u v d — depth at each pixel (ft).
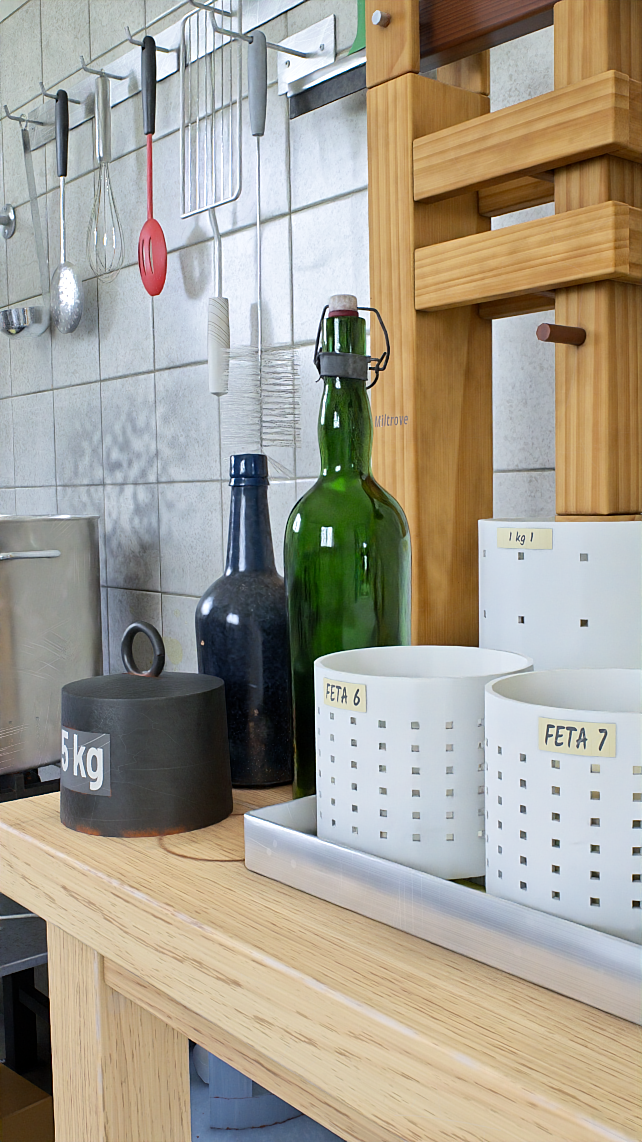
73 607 4.552
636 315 2.493
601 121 2.316
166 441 5.005
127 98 5.080
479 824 1.731
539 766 1.471
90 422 5.526
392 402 2.842
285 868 1.834
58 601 4.468
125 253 5.175
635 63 2.450
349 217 3.991
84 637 4.634
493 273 2.564
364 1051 1.403
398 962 1.533
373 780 1.738
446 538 2.878
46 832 2.157
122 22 5.074
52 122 5.605
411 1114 1.343
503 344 3.485
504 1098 1.225
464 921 1.539
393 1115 1.369
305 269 4.196
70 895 2.004
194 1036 1.953
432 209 2.792
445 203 2.820
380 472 2.892
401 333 2.802
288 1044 1.526
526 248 2.487
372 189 2.849
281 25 4.213
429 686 1.702
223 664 2.431
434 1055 1.306
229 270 4.564
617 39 2.405
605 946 1.363
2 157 6.104
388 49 2.774
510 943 1.478
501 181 2.580
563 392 2.525
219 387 4.442
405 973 1.498
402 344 2.801
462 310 2.877
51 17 5.581
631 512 2.518
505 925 1.483
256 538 2.477
